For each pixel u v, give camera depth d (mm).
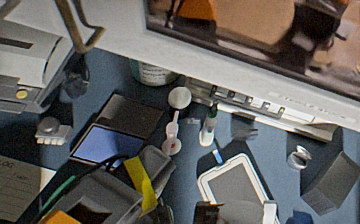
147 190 533
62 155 759
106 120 812
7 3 350
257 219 466
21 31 726
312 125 937
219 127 887
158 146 822
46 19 379
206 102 883
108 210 460
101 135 785
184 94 807
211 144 861
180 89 809
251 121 921
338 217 878
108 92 844
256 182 829
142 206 519
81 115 804
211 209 566
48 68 730
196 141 854
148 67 800
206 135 808
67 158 759
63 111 797
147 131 827
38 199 715
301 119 920
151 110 852
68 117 795
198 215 560
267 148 901
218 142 869
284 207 847
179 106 798
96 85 843
